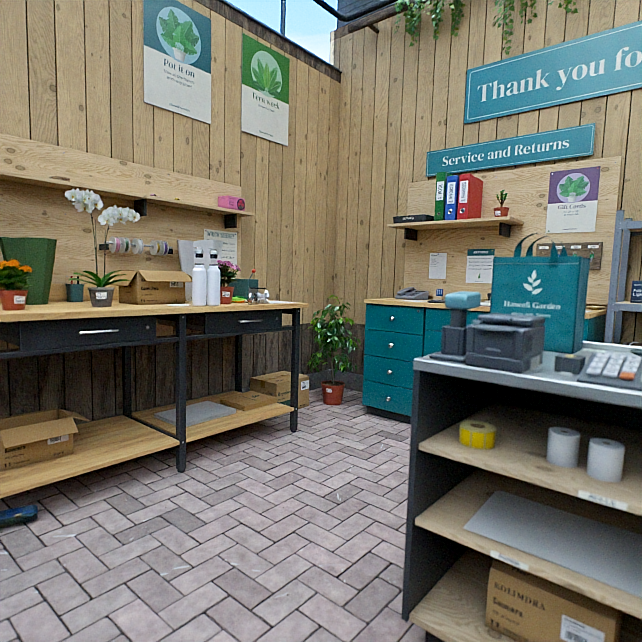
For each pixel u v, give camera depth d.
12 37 2.269
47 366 2.521
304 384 3.689
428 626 1.258
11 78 2.280
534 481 1.058
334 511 2.071
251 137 3.485
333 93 4.176
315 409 3.668
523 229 3.240
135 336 2.172
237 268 2.730
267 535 1.864
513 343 1.063
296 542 1.823
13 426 2.170
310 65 3.910
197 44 3.051
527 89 3.178
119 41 2.668
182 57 2.975
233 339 3.521
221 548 1.767
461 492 1.438
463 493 1.431
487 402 1.652
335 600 1.499
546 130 3.128
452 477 1.459
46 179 2.278
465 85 3.477
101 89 2.615
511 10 3.208
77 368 2.645
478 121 3.429
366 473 2.488
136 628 1.357
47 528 1.868
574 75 2.987
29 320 1.782
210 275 2.465
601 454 1.044
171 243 3.020
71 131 2.512
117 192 2.556
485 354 1.109
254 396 3.201
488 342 1.100
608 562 1.087
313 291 4.202
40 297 2.212
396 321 3.313
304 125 3.919
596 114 2.933
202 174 3.181
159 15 2.831
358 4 4.180
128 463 2.527
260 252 3.657
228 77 3.278
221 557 1.711
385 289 4.047
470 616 1.293
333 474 2.461
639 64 2.760
